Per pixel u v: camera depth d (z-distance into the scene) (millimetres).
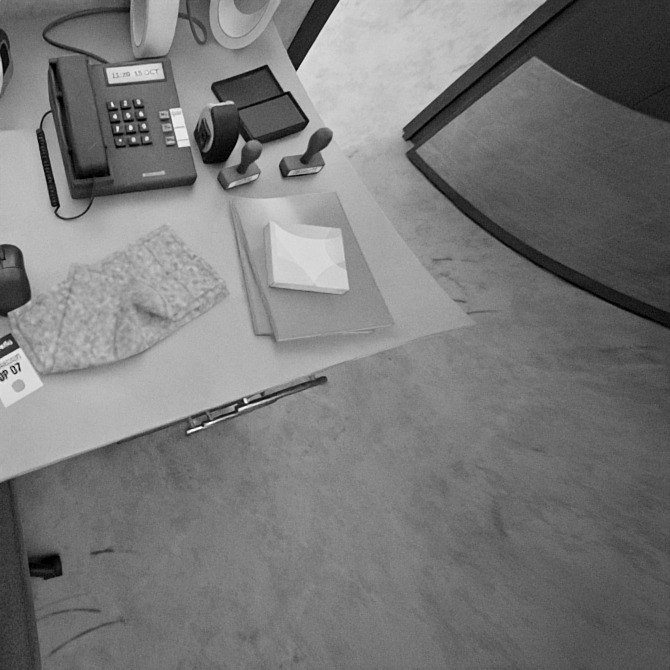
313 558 1149
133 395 510
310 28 982
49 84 616
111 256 573
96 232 589
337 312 551
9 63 663
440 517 1218
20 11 734
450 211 1595
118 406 504
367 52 1843
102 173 576
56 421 492
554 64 1430
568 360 1407
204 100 696
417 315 579
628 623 1191
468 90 1577
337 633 1100
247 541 1150
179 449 1223
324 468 1236
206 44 739
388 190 1623
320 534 1171
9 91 670
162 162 605
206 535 1147
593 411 1356
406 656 1106
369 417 1302
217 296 559
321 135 591
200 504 1174
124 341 508
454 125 1559
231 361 536
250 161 588
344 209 636
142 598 1083
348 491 1218
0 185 605
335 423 1286
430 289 595
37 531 1119
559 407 1355
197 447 1229
